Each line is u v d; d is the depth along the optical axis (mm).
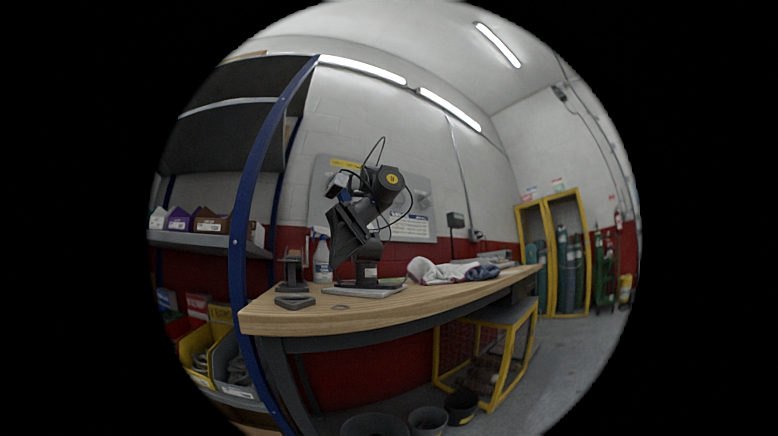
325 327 219
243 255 267
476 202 1607
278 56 300
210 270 472
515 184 2602
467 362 1108
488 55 1276
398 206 1030
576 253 1455
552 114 1557
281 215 729
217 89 239
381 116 1169
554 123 1599
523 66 1169
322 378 658
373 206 366
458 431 401
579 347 577
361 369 781
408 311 295
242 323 153
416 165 1249
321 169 850
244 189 269
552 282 1685
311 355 670
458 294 368
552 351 802
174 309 217
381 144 1114
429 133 1436
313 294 393
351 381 732
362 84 1140
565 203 1769
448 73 1951
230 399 113
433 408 540
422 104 1520
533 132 2090
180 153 212
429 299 326
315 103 887
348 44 1184
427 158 1334
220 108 204
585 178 1327
